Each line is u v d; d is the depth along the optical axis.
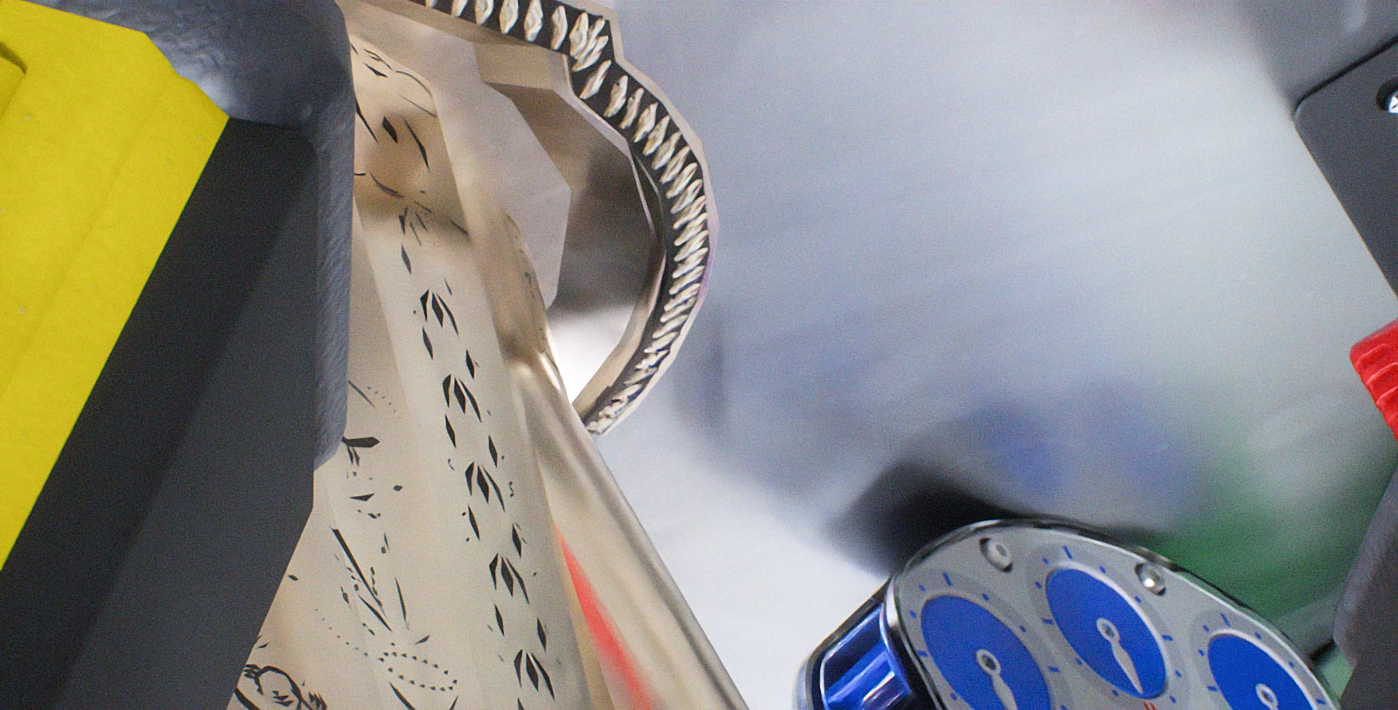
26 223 0.086
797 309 0.403
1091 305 0.424
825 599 0.462
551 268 0.341
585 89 0.309
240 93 0.091
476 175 0.325
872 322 0.410
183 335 0.086
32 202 0.087
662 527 0.432
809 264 0.396
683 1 0.350
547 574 0.276
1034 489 0.457
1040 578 0.454
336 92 0.093
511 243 0.327
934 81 0.376
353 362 0.270
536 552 0.276
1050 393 0.438
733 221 0.384
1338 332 0.450
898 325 0.413
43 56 0.090
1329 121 0.399
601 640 0.291
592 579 0.294
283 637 0.240
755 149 0.375
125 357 0.086
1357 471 0.484
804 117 0.373
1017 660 0.435
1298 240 0.428
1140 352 0.437
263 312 0.090
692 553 0.440
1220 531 0.485
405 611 0.255
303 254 0.093
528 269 0.328
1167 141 0.401
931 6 0.365
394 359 0.274
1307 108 0.401
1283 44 0.393
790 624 0.464
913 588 0.429
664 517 0.430
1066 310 0.423
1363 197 0.392
